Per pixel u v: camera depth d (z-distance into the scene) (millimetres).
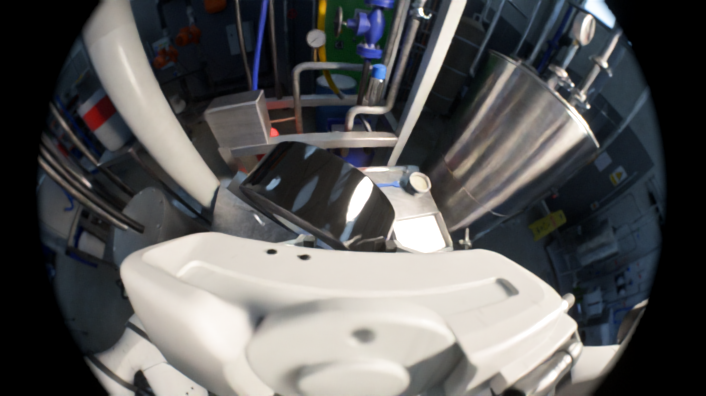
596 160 889
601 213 799
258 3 1052
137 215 320
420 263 76
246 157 1798
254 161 1780
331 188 105
